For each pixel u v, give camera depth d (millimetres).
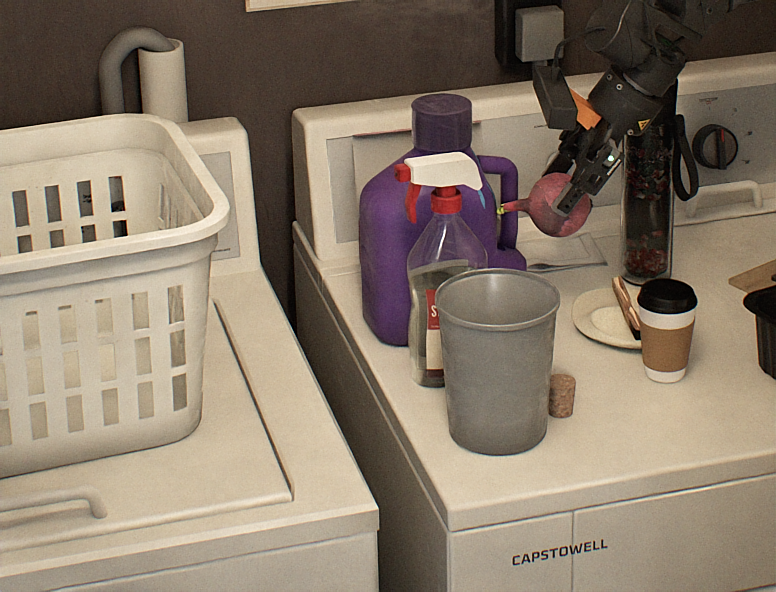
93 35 2449
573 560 1888
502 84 2466
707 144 2450
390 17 2562
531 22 2531
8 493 1852
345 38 2554
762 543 1950
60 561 1753
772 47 2755
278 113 2563
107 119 2104
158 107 2429
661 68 2018
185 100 2450
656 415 1980
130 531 1793
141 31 2405
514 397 1880
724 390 2028
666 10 2062
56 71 2452
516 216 2174
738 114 2485
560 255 2342
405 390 2039
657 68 2018
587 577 1898
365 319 2174
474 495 1842
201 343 1913
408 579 2030
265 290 2274
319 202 2341
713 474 1900
